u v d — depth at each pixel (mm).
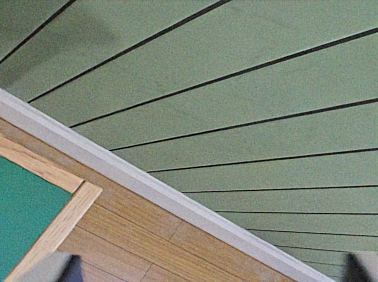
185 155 924
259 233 1207
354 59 497
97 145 1069
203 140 830
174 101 741
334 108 594
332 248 1094
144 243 1243
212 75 633
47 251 427
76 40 686
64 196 442
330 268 1251
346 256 89
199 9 522
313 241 1100
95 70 749
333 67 523
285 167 800
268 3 472
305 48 513
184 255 1294
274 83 594
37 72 840
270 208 1009
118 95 798
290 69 556
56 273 84
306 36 495
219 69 613
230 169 900
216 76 631
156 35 601
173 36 586
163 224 1277
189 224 1315
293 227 1064
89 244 1173
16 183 422
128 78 730
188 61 624
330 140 666
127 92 775
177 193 1152
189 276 1292
